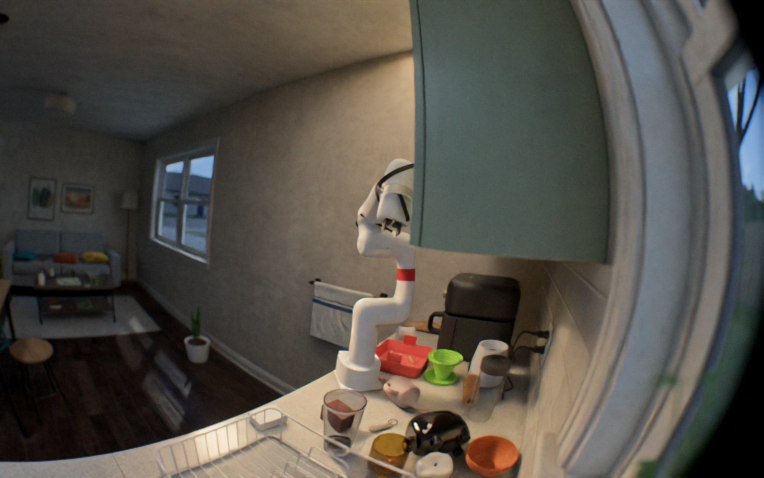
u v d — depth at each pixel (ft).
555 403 0.948
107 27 4.013
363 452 1.548
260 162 7.620
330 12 4.174
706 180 0.252
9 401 1.983
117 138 13.449
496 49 1.237
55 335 6.002
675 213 0.383
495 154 1.259
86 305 8.029
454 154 1.402
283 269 6.780
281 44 5.325
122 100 8.174
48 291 9.007
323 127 6.340
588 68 0.895
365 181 5.572
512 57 1.181
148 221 13.260
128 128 11.817
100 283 8.539
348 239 5.715
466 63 1.357
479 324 2.912
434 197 1.462
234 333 7.916
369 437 1.727
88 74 5.872
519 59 1.155
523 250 1.138
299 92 6.922
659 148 0.430
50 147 10.372
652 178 0.456
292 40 5.158
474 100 1.333
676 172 0.380
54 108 6.349
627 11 0.427
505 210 1.214
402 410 2.085
